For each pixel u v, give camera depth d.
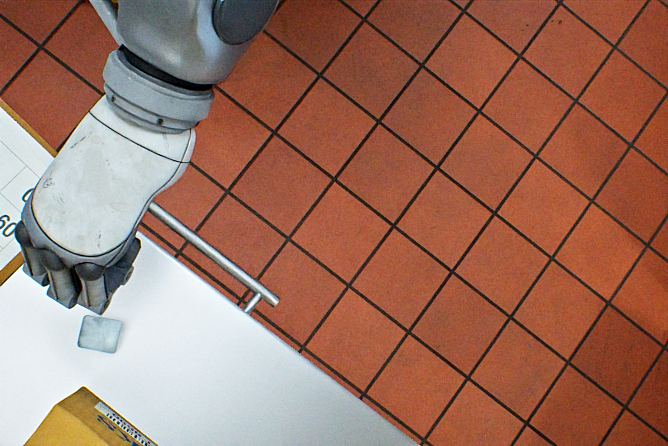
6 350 0.711
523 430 1.691
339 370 1.650
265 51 1.691
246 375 0.737
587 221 1.754
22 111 1.612
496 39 1.764
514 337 1.707
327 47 1.710
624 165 1.778
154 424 0.722
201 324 0.736
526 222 1.735
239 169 1.661
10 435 0.705
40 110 1.617
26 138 0.726
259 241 1.653
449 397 1.676
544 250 1.734
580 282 1.739
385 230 1.691
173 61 0.466
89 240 0.497
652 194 1.780
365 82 1.715
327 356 1.650
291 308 1.649
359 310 1.668
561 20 1.789
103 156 0.497
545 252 1.734
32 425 0.708
